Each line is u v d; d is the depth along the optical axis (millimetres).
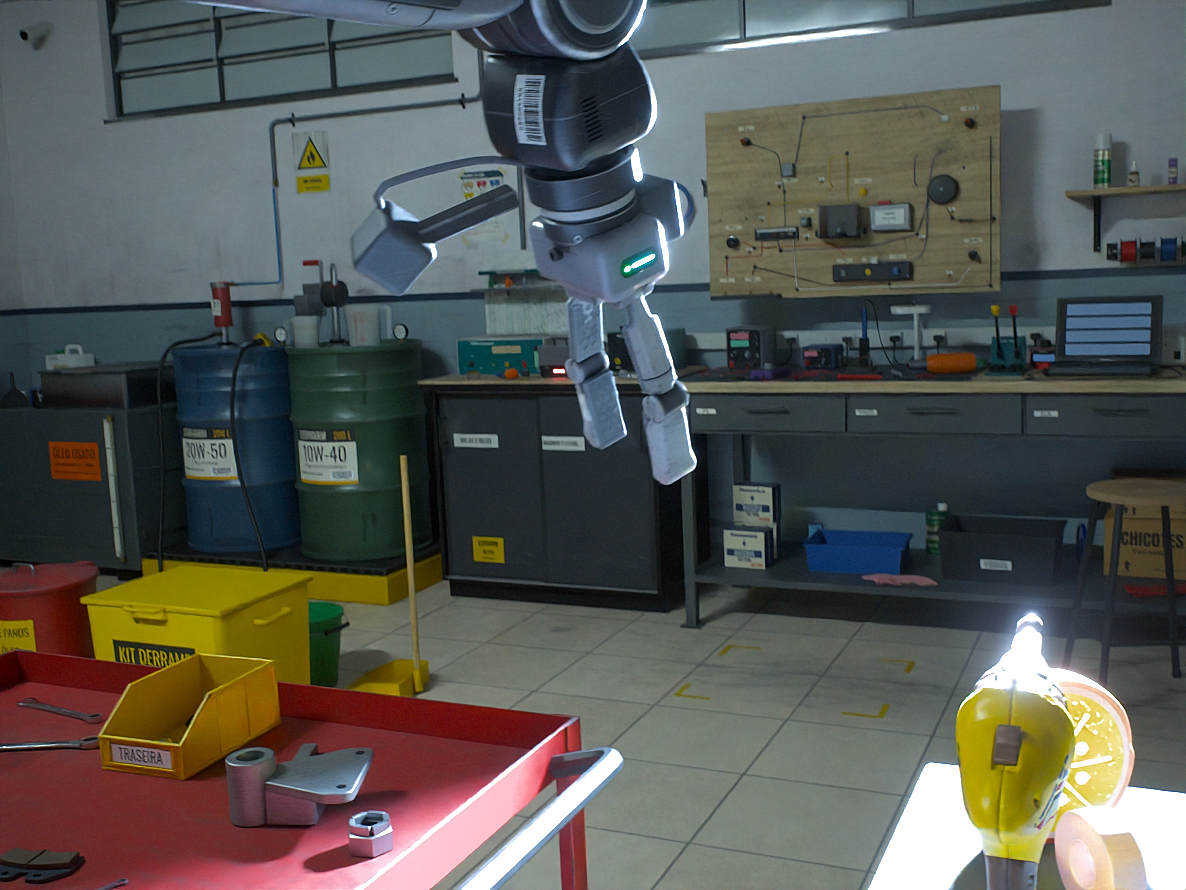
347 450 5078
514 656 4255
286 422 5449
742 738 3428
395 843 1080
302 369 5099
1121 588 4060
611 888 2626
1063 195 4402
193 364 5322
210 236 5994
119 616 3479
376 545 5146
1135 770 3107
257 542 5410
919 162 4348
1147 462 4408
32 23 6275
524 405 4804
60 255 6412
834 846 2772
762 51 4772
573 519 4759
